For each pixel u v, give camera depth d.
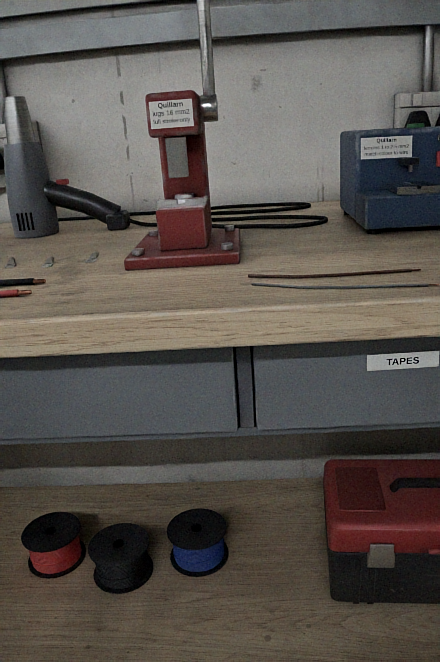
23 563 1.099
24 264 0.734
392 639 0.875
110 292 0.567
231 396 0.579
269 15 0.986
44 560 1.052
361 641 0.876
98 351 0.505
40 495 1.316
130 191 1.140
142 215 1.106
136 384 0.578
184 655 0.876
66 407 0.591
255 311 0.486
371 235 0.755
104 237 0.889
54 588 1.031
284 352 0.559
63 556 1.061
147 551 1.113
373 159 0.785
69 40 1.013
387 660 0.839
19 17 1.027
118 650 0.892
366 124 1.076
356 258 0.633
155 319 0.492
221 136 1.095
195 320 0.491
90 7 1.004
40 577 1.060
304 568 1.040
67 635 0.926
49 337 0.502
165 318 0.491
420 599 0.931
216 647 0.887
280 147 1.098
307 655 0.860
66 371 0.576
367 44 1.023
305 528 1.146
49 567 1.058
